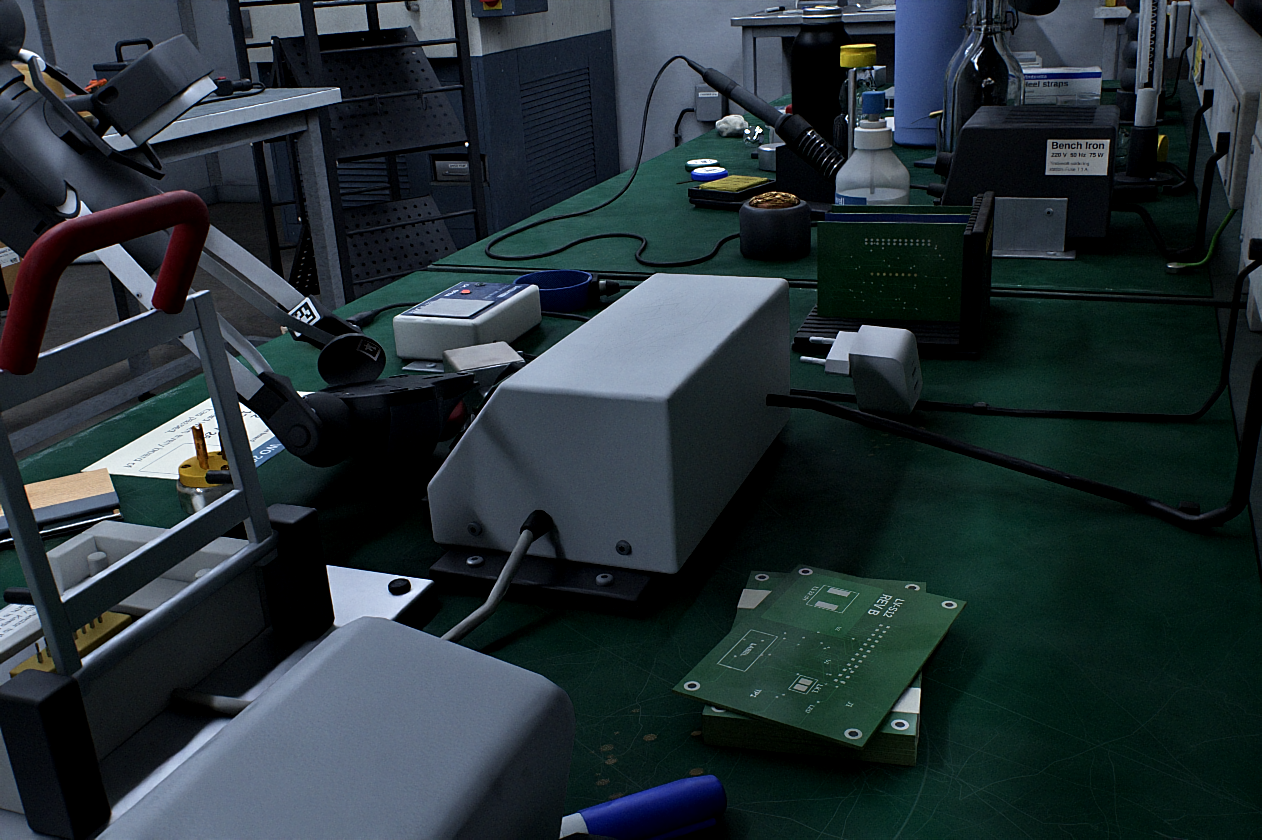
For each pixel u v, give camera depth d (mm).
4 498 378
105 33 5234
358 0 2878
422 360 888
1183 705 451
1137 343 842
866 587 516
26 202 616
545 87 4412
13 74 607
